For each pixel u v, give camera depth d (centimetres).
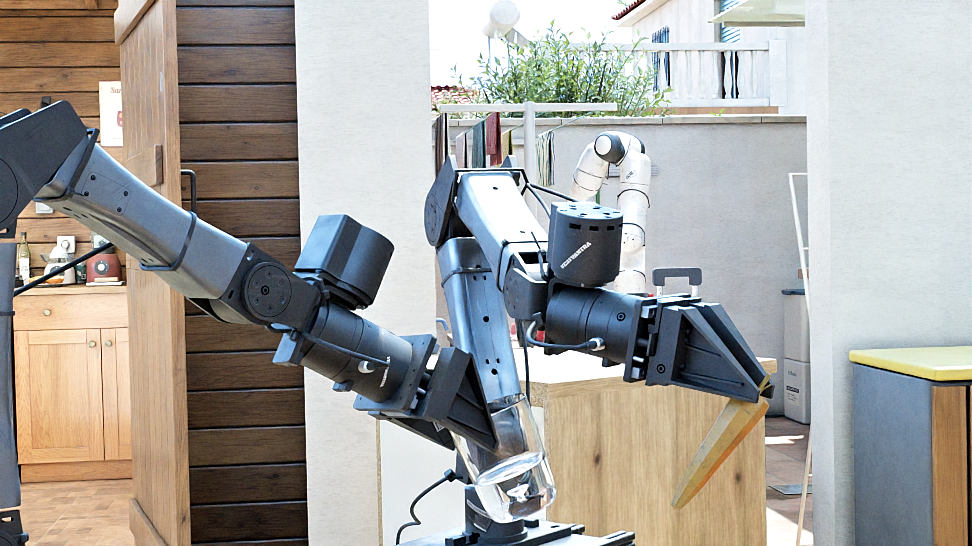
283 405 444.7
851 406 335.4
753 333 787.8
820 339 342.0
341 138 317.4
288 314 110.7
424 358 116.6
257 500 444.4
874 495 317.4
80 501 577.4
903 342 336.7
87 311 620.7
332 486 319.2
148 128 367.3
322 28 316.2
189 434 441.0
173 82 337.6
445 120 588.2
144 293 386.8
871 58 333.8
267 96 441.5
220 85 439.8
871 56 333.7
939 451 285.9
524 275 125.6
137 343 407.3
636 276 466.2
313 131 316.5
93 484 617.6
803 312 753.7
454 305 145.7
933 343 337.7
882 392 311.4
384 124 318.6
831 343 334.7
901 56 334.8
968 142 337.6
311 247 117.3
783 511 525.2
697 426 259.1
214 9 438.6
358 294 116.4
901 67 334.8
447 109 556.4
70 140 97.4
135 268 405.6
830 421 336.7
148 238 102.8
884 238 335.4
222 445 442.5
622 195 466.8
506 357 144.3
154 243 103.2
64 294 619.3
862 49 333.4
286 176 443.0
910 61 335.1
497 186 142.0
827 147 334.1
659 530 253.4
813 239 345.0
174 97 337.7
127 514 547.4
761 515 270.1
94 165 99.5
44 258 646.4
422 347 117.7
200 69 438.6
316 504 318.8
